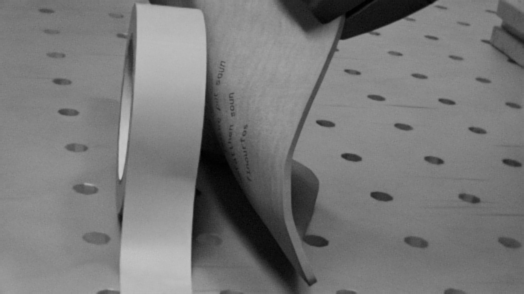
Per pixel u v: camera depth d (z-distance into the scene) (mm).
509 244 547
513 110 737
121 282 448
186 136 457
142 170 459
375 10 473
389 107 705
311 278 441
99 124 607
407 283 485
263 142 452
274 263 485
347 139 640
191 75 458
